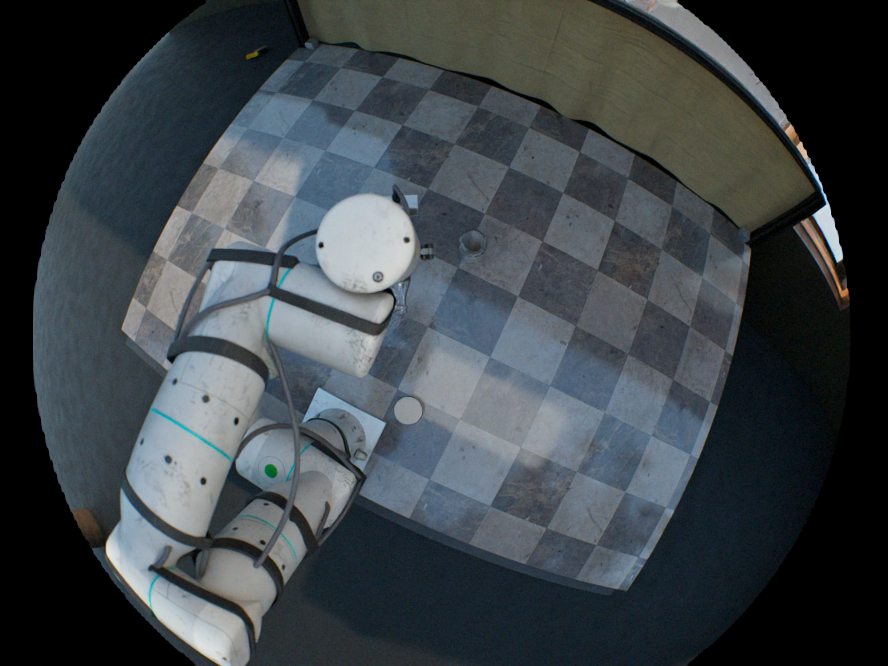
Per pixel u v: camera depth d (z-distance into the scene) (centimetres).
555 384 102.9
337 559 180.3
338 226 36.6
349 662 170.6
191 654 159.6
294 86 114.3
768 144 64.4
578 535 97.9
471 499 99.3
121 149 211.7
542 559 97.1
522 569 97.0
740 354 193.5
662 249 107.6
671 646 167.3
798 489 180.4
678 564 178.3
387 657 171.9
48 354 190.3
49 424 182.1
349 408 100.4
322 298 39.9
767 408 189.4
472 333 104.3
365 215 36.5
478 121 112.0
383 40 109.9
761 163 74.6
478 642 173.9
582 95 99.5
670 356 103.8
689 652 162.7
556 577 96.6
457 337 104.2
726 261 107.6
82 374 189.4
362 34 107.2
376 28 103.1
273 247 106.9
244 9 232.2
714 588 173.8
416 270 106.2
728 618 165.6
